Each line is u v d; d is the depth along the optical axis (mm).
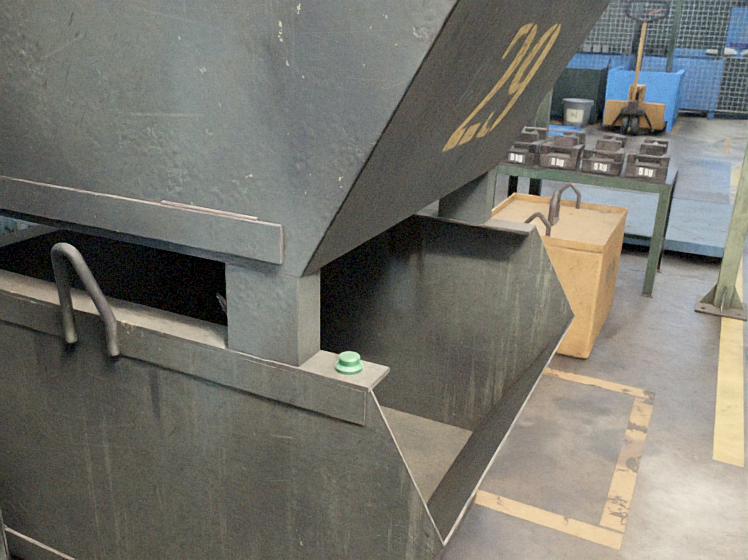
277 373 744
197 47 666
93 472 945
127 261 1373
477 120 879
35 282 935
